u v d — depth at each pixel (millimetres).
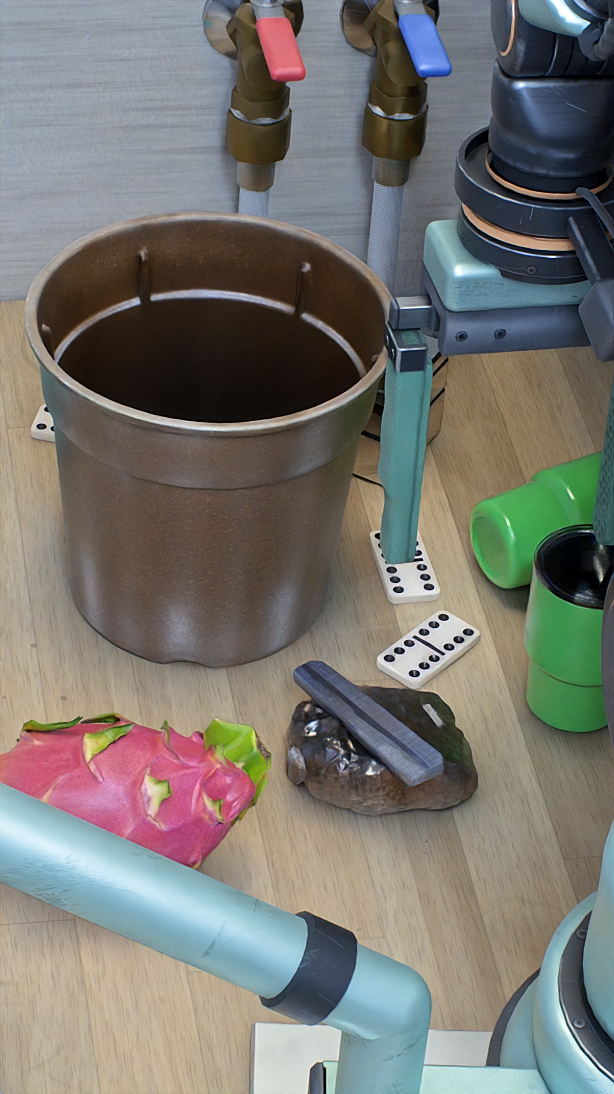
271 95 1353
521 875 1165
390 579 1300
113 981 1104
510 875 1164
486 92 1430
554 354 1457
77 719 1113
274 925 788
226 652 1243
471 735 1229
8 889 1139
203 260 1262
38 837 760
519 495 1286
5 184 1416
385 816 1186
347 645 1269
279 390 1290
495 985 1116
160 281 1264
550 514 1280
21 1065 1068
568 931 875
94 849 768
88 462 1185
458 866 1166
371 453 1351
